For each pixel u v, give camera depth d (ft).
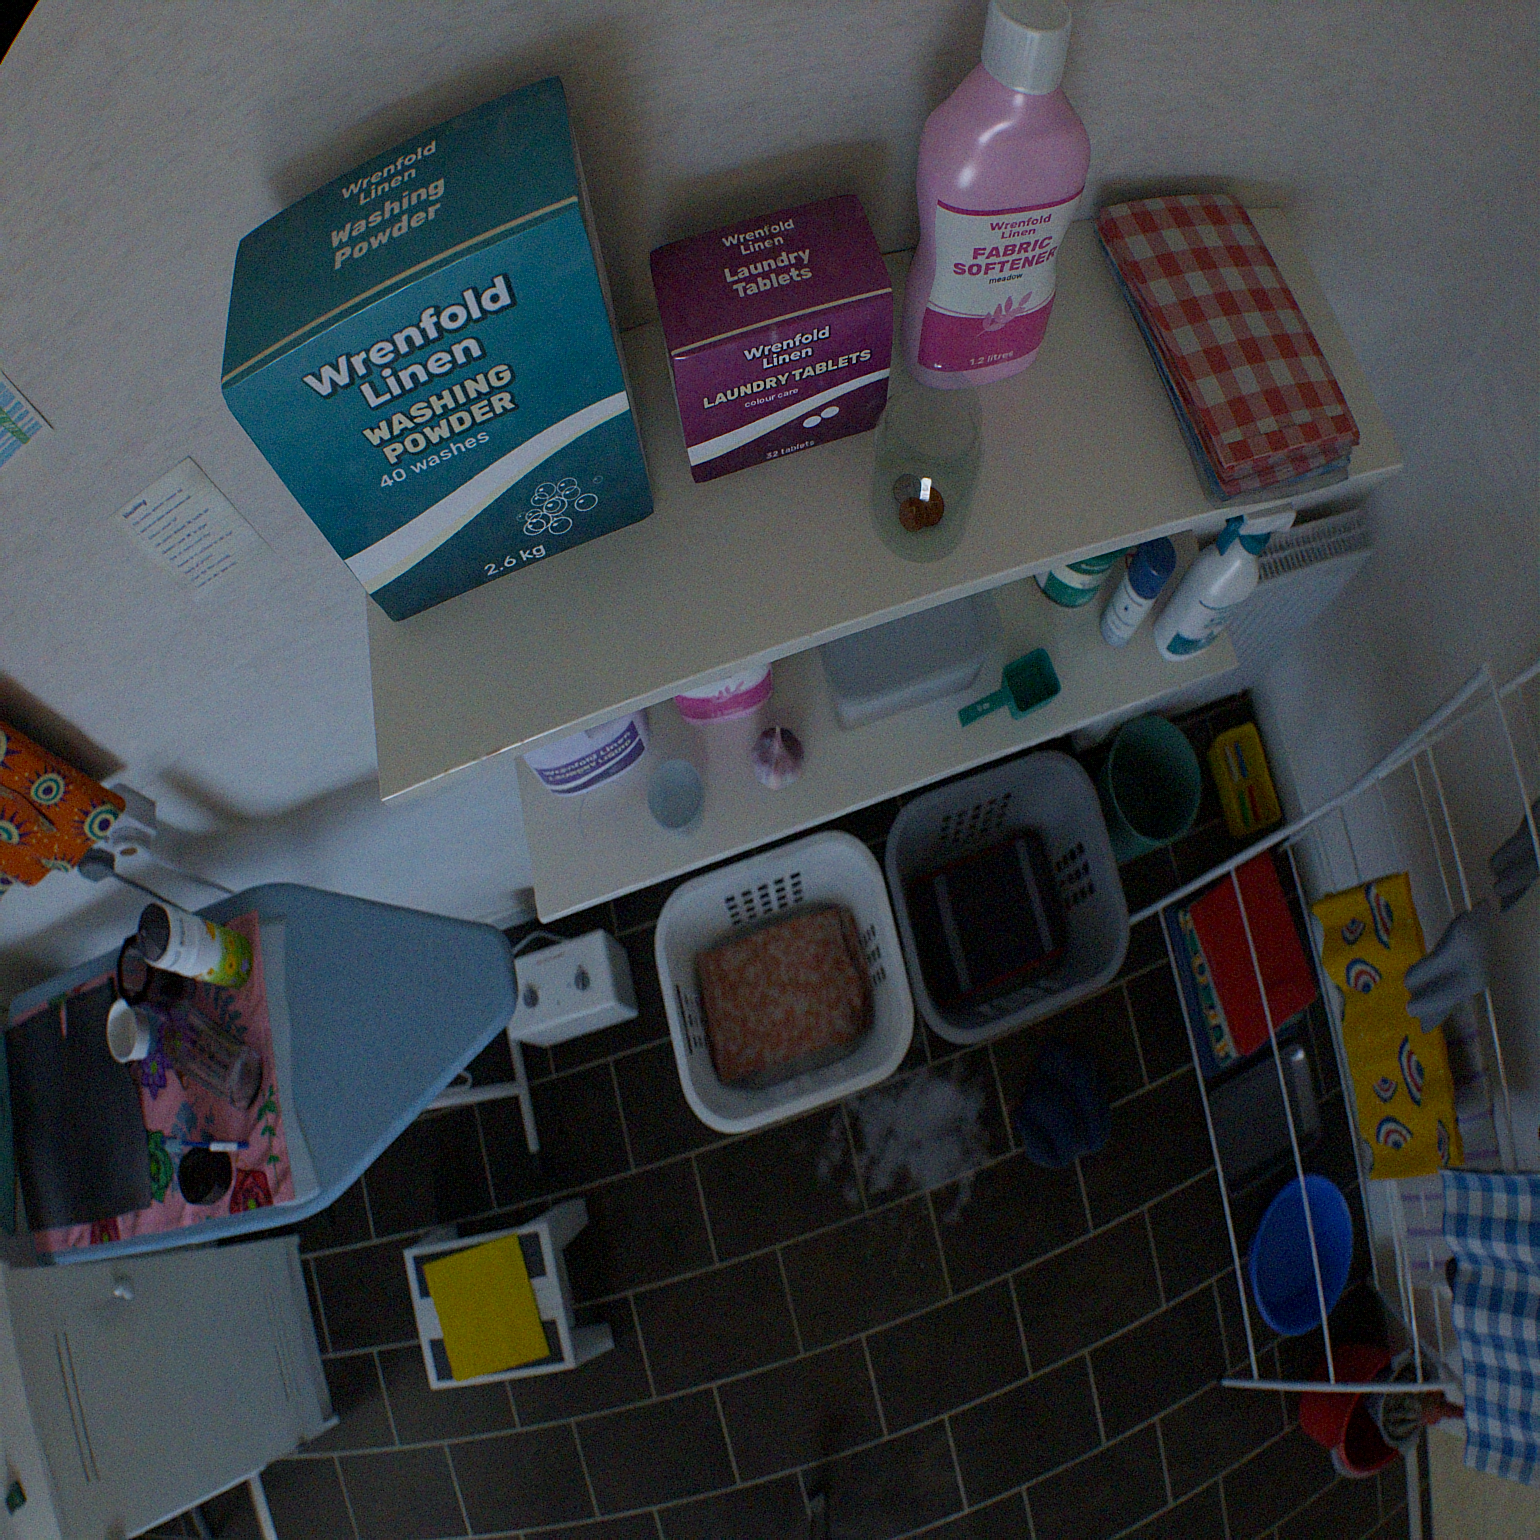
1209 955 5.773
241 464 1.933
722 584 1.982
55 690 2.199
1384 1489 5.165
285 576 2.384
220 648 2.506
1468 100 1.790
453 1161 5.973
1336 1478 5.240
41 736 2.334
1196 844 6.346
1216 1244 5.732
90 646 2.144
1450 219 2.340
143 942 2.687
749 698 3.156
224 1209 3.148
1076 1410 5.528
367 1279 5.780
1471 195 2.212
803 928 6.127
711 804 3.242
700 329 1.672
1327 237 2.414
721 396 1.790
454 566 1.890
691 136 1.695
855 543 1.997
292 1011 3.335
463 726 1.928
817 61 1.609
